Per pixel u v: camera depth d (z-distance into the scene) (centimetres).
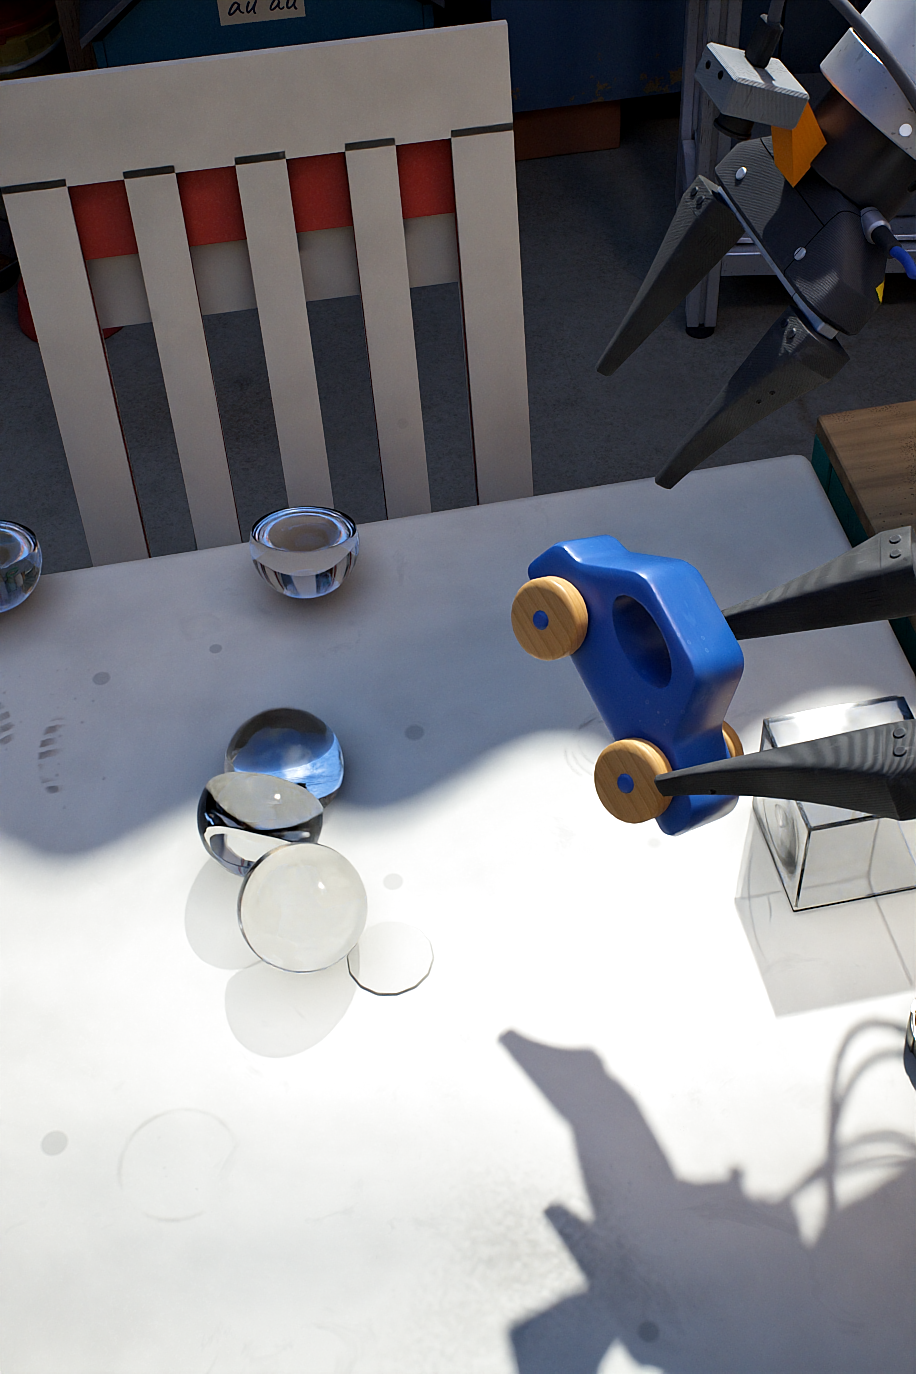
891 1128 85.9
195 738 104.7
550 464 224.9
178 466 227.8
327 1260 82.7
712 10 204.9
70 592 113.4
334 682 107.2
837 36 261.5
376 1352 79.7
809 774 61.5
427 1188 84.9
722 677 66.8
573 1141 86.2
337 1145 86.6
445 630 109.7
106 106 105.7
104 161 107.7
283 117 107.7
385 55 106.4
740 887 95.8
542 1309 80.7
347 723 104.9
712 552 113.3
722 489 117.3
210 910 96.3
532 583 68.2
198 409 118.9
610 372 85.7
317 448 122.1
